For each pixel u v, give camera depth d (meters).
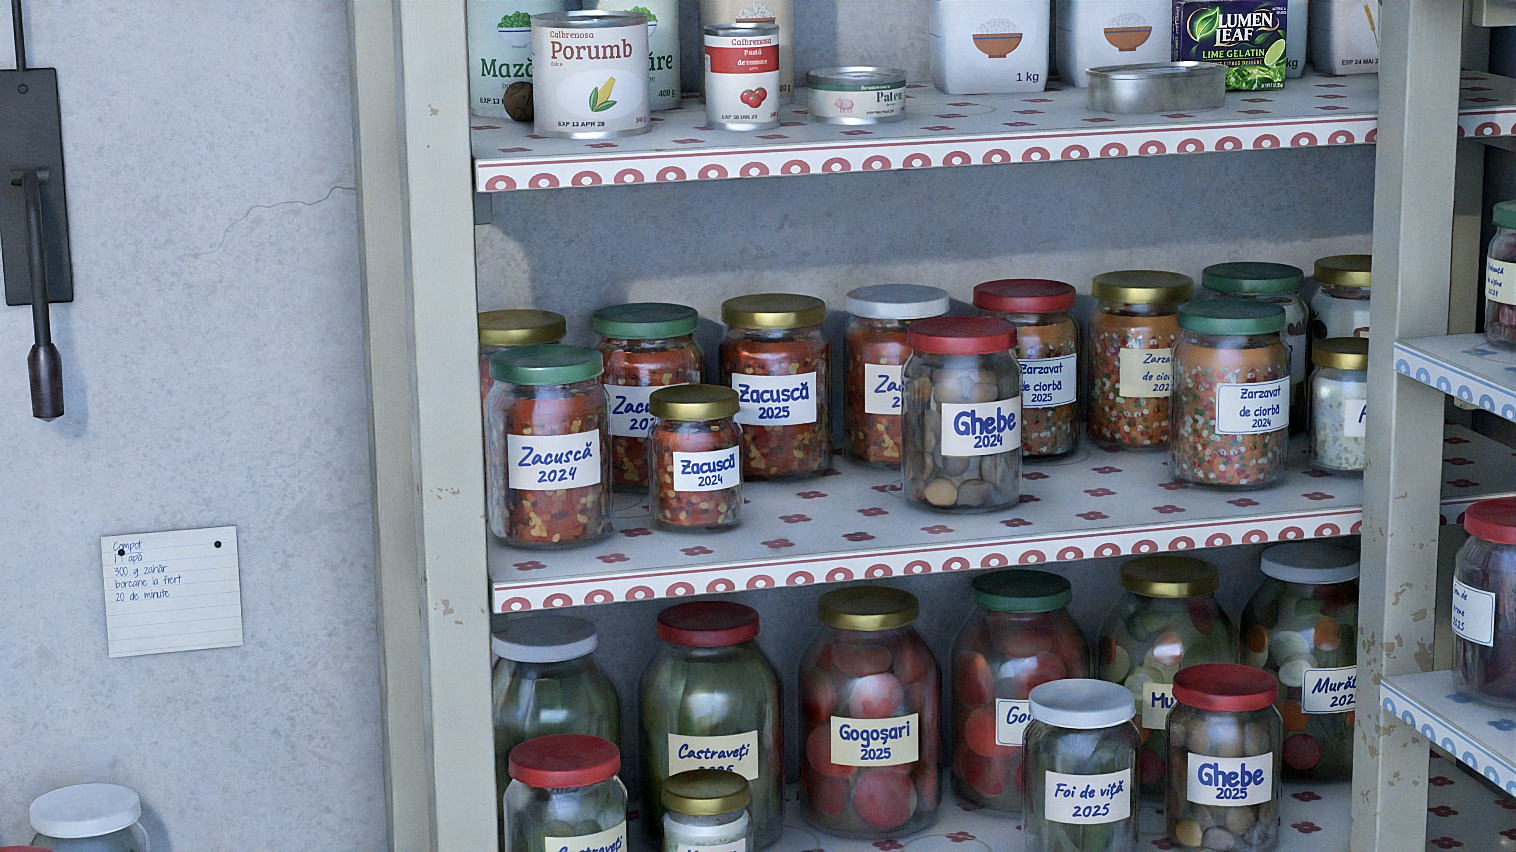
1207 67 2.098
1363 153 2.406
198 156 2.150
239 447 2.209
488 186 1.888
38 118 2.105
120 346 2.167
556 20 1.997
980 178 2.320
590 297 2.256
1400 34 1.997
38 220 2.066
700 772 2.142
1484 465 2.227
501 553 2.024
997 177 2.324
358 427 2.230
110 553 2.198
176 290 2.169
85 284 2.150
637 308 2.203
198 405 2.193
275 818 2.286
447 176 1.883
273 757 2.274
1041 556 2.058
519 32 2.075
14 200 2.114
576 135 1.970
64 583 2.197
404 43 1.856
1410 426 2.057
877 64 2.275
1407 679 2.088
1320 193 2.404
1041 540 2.055
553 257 2.240
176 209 2.155
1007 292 2.245
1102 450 2.293
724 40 1.990
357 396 2.225
